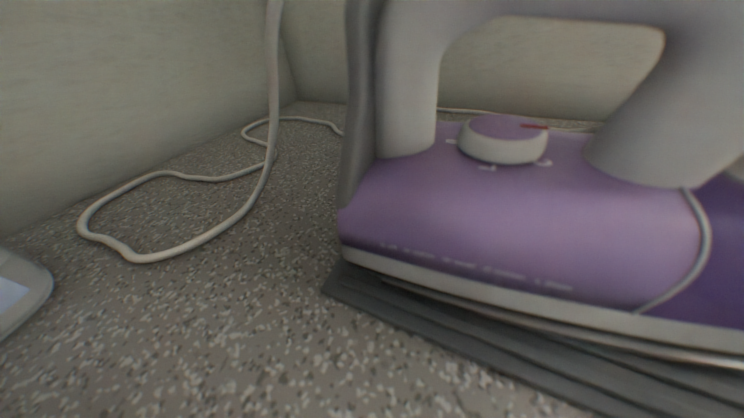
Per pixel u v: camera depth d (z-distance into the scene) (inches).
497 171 3.06
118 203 7.75
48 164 7.57
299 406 3.21
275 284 4.78
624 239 2.31
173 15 9.56
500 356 3.35
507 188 2.82
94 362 3.86
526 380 3.14
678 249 2.19
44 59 7.00
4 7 6.20
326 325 4.05
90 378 3.68
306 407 3.19
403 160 3.61
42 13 6.77
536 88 10.47
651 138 2.41
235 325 4.18
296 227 6.09
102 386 3.58
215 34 11.19
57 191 7.89
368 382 3.36
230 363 3.70
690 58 2.07
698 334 2.66
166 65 9.77
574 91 9.94
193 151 10.77
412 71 2.96
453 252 2.99
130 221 6.90
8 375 3.80
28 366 3.89
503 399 3.09
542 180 2.84
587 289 2.66
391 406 3.13
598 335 3.16
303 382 3.42
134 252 5.56
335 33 12.95
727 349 2.72
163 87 9.87
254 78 13.67
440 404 3.11
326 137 10.74
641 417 2.74
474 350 3.44
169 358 3.82
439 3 2.39
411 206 3.03
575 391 2.98
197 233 6.23
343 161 3.35
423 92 3.17
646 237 2.26
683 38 2.06
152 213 7.13
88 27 7.62
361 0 2.57
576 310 2.95
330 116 13.12
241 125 13.66
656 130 2.36
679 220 2.25
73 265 5.67
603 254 2.37
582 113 10.30
